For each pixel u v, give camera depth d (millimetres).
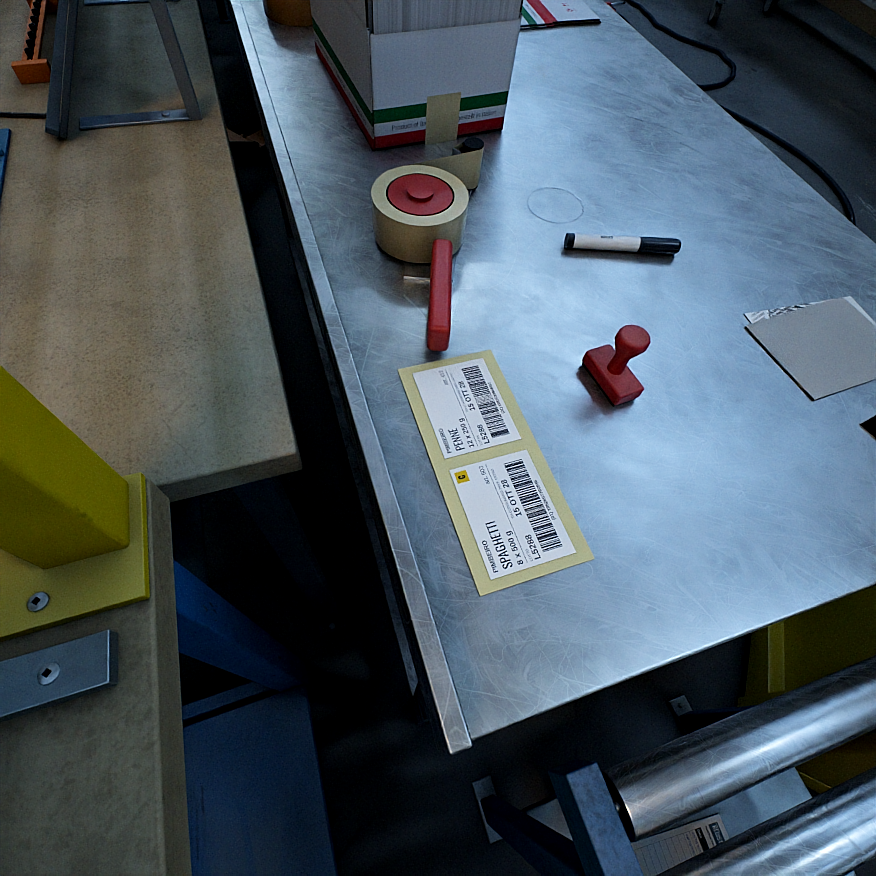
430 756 1046
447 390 481
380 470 367
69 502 271
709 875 393
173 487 422
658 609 388
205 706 911
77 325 493
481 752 1056
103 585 315
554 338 529
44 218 568
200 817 831
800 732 442
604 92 809
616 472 449
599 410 483
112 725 284
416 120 668
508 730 1080
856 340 552
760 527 431
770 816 782
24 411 250
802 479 458
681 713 1114
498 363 506
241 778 860
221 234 576
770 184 703
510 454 448
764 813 783
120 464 420
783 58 2908
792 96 2675
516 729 1082
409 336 516
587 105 784
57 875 251
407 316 531
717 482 451
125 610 316
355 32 607
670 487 445
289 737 895
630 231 630
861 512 445
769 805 789
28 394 258
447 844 976
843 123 2560
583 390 495
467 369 496
